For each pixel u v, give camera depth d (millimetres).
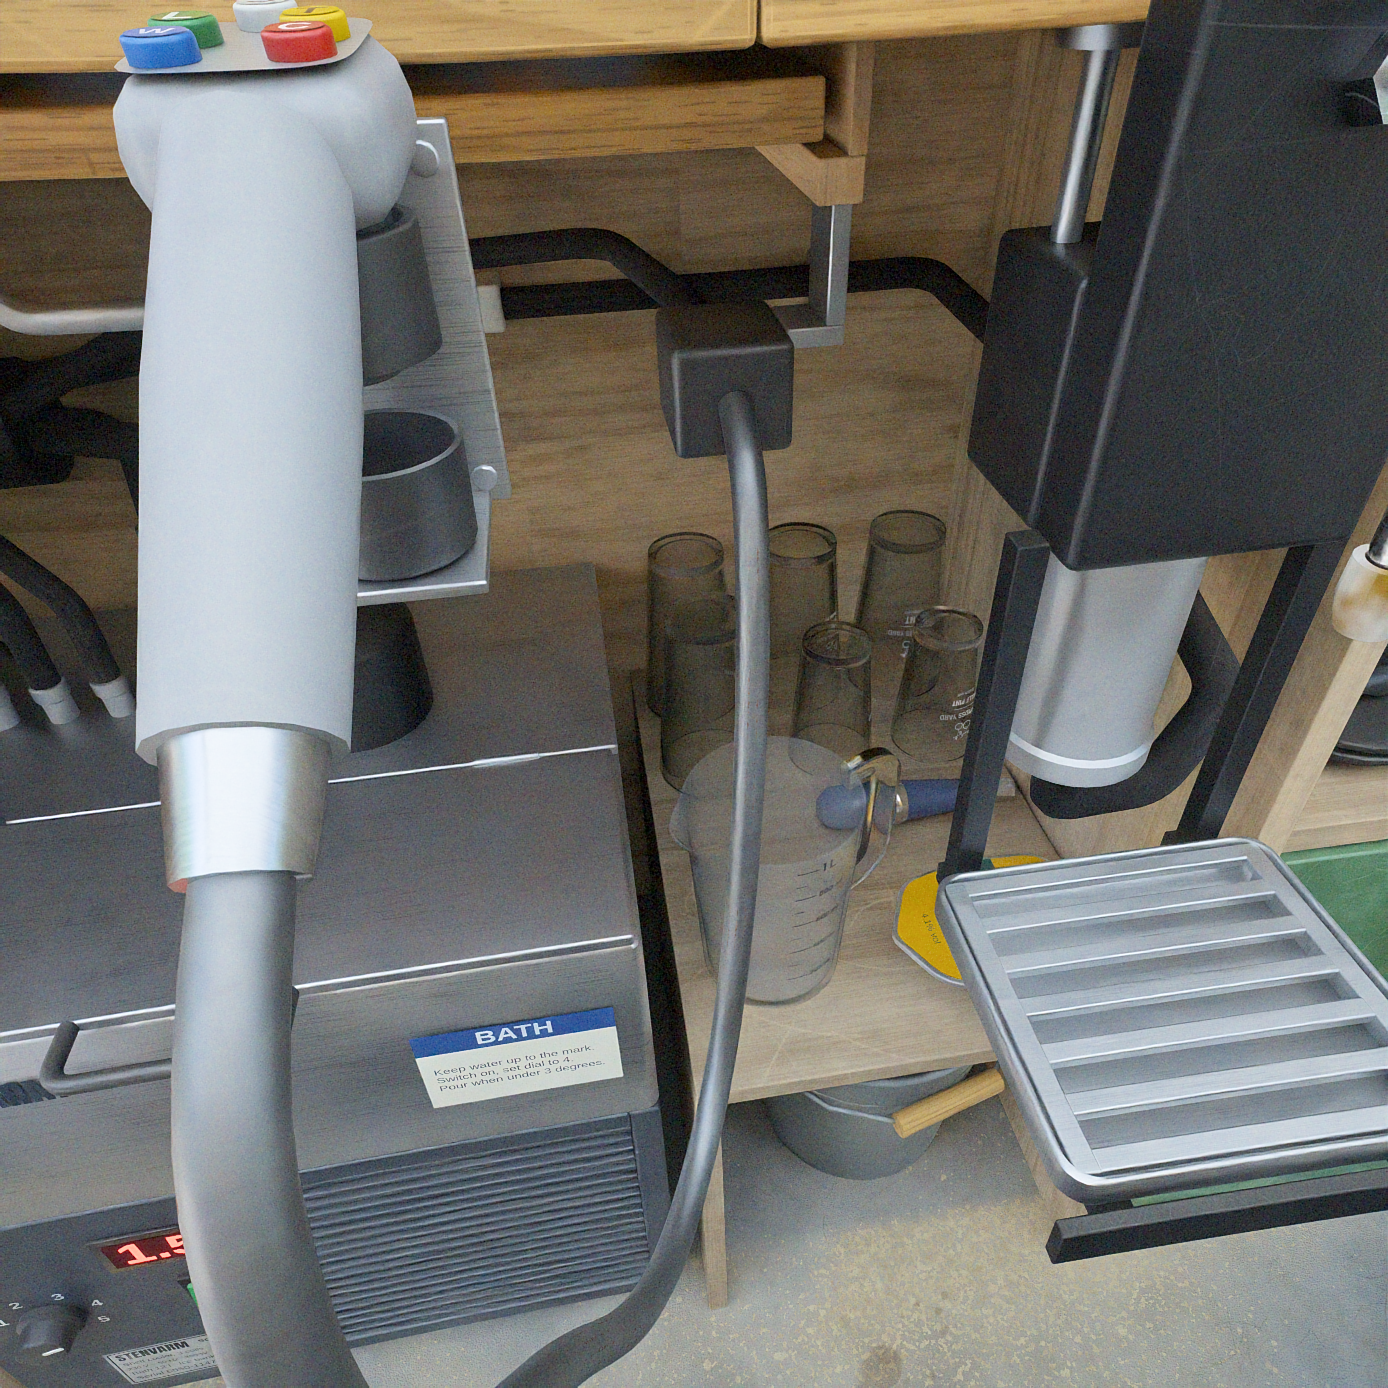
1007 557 335
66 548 772
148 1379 715
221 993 130
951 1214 849
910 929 628
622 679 935
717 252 711
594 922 507
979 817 406
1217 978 376
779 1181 874
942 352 784
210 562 142
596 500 815
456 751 619
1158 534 313
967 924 398
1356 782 537
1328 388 291
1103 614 363
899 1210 852
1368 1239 830
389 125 189
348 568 158
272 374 155
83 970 495
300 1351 133
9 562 595
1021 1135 886
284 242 164
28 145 287
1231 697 399
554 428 772
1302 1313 789
